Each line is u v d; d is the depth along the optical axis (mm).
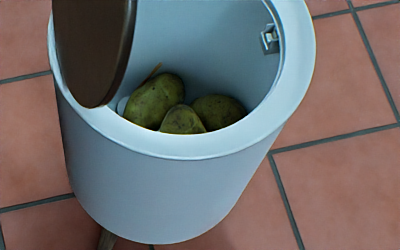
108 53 508
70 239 989
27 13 1118
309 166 1022
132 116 883
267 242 984
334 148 1032
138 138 612
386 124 1044
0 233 993
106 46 510
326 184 1012
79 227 995
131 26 477
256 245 983
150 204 720
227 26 786
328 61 1081
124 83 931
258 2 719
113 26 494
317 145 1034
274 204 1003
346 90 1064
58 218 1000
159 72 918
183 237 838
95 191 764
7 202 1009
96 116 619
